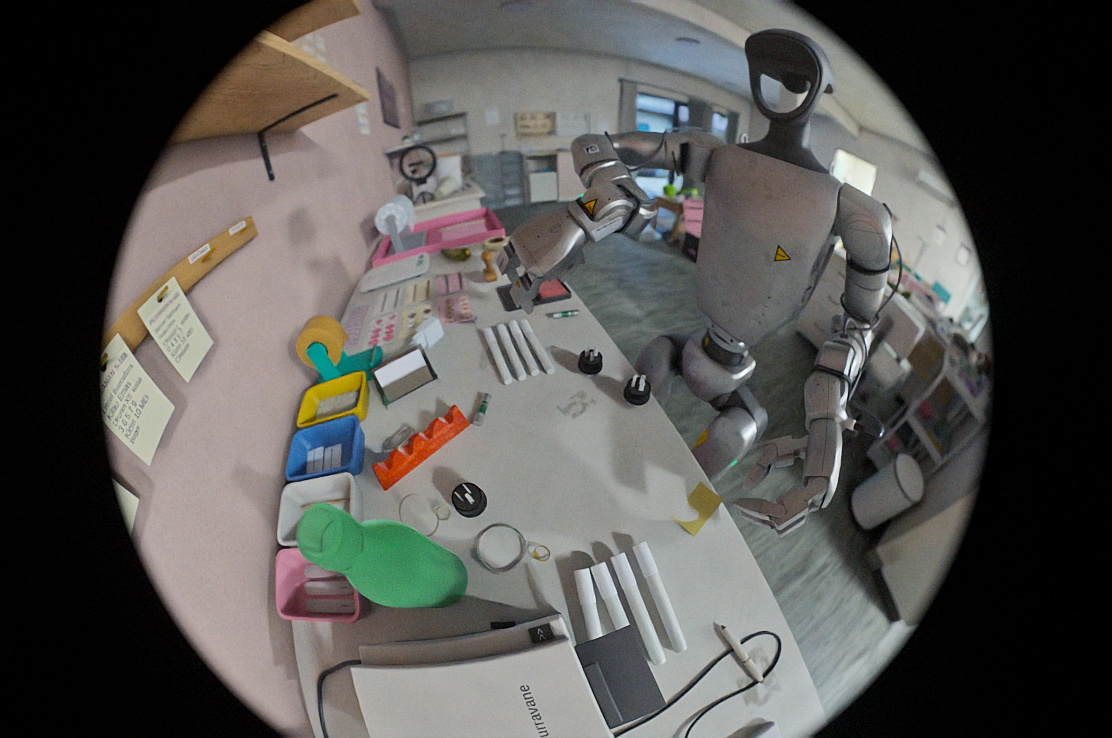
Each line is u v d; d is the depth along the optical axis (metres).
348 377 0.436
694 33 1.426
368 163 0.982
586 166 0.331
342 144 0.664
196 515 0.127
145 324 0.086
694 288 2.138
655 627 0.215
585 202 0.305
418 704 0.105
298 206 0.442
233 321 0.257
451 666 0.134
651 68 2.974
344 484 0.316
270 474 0.286
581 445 0.381
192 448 0.151
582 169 0.338
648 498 0.323
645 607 0.224
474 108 3.058
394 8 0.828
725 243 0.336
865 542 0.659
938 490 0.359
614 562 0.259
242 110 0.126
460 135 3.294
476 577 0.265
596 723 0.100
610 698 0.116
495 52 2.434
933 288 1.568
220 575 0.124
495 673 0.132
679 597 0.234
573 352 0.508
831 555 0.692
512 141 3.628
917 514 0.419
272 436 0.316
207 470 0.167
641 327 1.779
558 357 0.501
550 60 2.709
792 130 0.187
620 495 0.329
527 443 0.387
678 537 0.284
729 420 0.461
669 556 0.270
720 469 0.489
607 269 2.354
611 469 0.354
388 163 1.387
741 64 1.848
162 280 0.109
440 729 0.092
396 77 1.580
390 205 0.823
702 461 0.522
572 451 0.376
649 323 1.807
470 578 0.264
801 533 0.808
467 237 0.933
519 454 0.375
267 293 0.348
